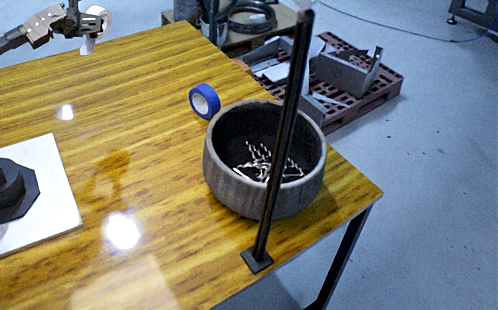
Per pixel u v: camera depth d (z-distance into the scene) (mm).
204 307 730
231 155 1101
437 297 1406
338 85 2465
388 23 3549
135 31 3636
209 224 915
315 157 962
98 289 773
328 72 2503
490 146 2080
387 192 1869
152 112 1322
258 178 1022
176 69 1552
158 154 1144
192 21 3304
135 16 3915
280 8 3630
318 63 2549
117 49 1706
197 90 1255
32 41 861
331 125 2345
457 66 2835
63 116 1313
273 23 3292
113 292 766
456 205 1758
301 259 1593
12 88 1462
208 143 953
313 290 1465
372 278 1486
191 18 3294
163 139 1202
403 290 1435
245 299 1455
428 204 1778
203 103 1315
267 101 1090
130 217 944
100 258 840
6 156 1122
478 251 1555
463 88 2584
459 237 1614
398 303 1394
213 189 929
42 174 1060
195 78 1491
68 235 897
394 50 3115
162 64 1588
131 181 1053
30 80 1509
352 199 943
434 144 2134
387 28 3463
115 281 789
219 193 907
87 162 1121
